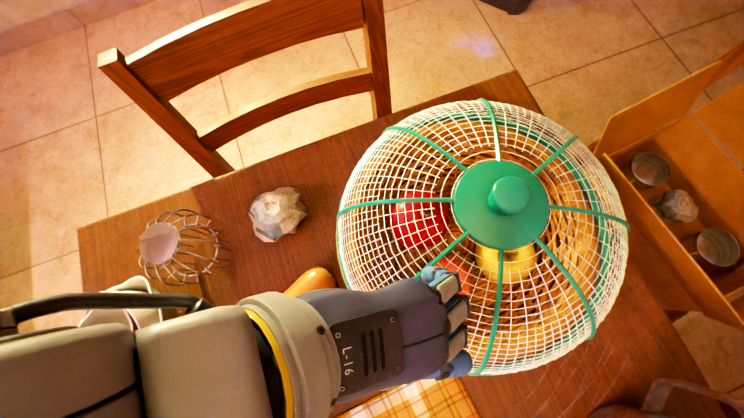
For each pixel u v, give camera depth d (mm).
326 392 126
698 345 1042
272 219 430
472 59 1410
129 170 1411
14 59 1653
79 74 1586
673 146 672
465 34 1448
